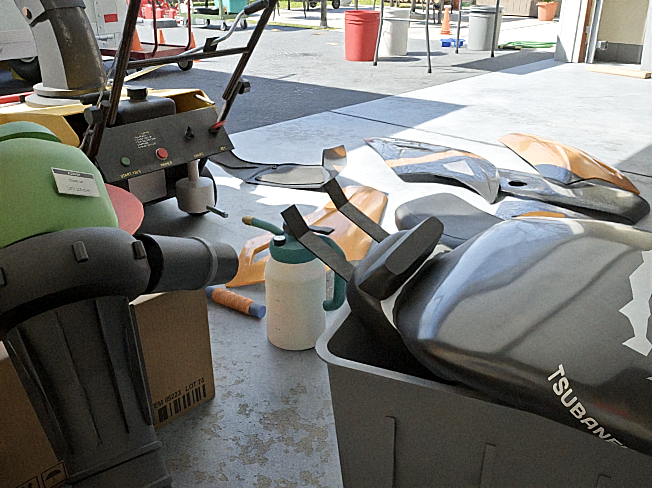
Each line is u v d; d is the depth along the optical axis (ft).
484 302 2.309
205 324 3.616
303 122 10.375
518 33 22.822
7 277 2.357
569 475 2.280
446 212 6.039
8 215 2.473
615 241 2.576
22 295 2.360
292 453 3.411
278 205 6.863
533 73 14.787
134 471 2.441
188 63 15.102
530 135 8.759
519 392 2.008
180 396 3.642
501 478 2.420
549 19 27.059
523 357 2.047
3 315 2.400
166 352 3.463
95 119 4.441
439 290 2.466
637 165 8.164
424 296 2.510
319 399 3.830
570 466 2.259
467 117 10.675
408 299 2.630
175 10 26.584
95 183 2.801
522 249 2.616
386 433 2.507
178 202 5.915
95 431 2.412
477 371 2.089
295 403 3.796
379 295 2.641
